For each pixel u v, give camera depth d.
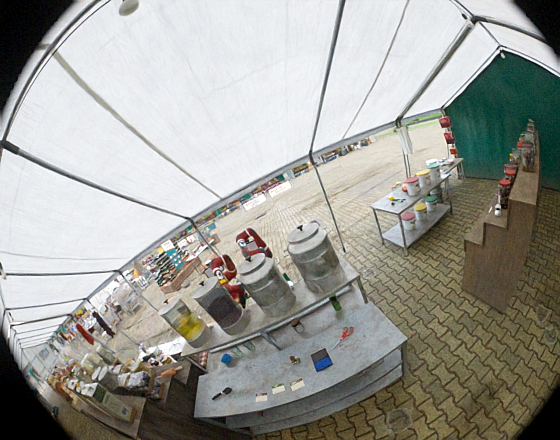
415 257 2.297
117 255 1.773
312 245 1.040
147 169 1.079
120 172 0.899
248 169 2.028
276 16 0.509
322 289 1.137
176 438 0.367
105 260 1.639
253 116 1.216
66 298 1.318
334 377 0.747
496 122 1.654
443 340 1.069
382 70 1.170
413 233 2.531
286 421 0.929
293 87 1.156
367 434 0.640
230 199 2.462
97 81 0.282
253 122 1.282
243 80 0.853
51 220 0.487
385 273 2.375
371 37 0.784
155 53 0.399
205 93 0.791
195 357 1.307
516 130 1.241
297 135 1.908
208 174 1.658
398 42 0.814
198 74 0.651
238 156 1.617
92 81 0.257
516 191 0.586
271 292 1.058
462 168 3.018
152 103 0.637
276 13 0.489
